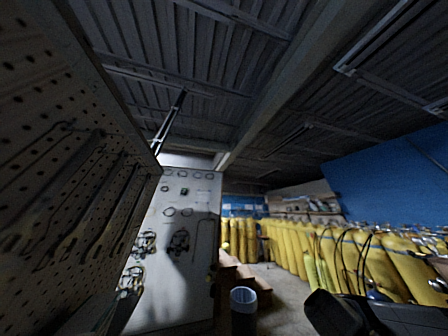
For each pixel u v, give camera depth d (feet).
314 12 2.711
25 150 0.427
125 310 1.000
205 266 5.112
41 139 0.463
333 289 5.199
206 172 7.639
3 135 0.373
